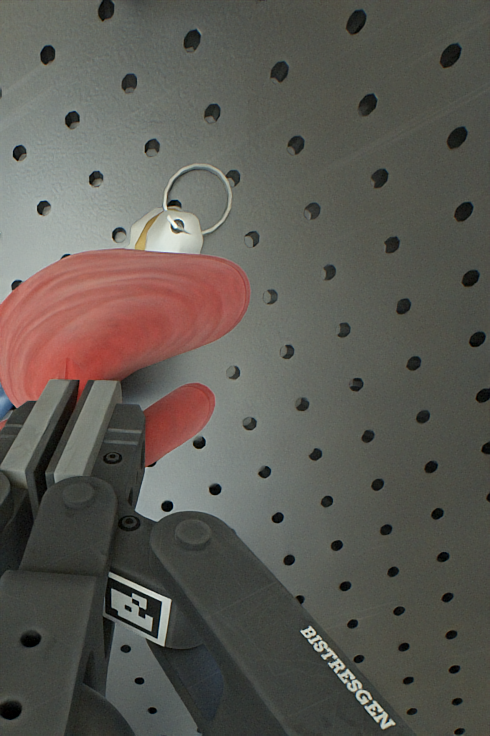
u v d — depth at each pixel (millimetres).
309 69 163
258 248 193
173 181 185
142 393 231
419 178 170
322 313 198
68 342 126
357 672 52
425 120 163
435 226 175
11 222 209
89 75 178
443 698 264
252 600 61
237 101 172
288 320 202
